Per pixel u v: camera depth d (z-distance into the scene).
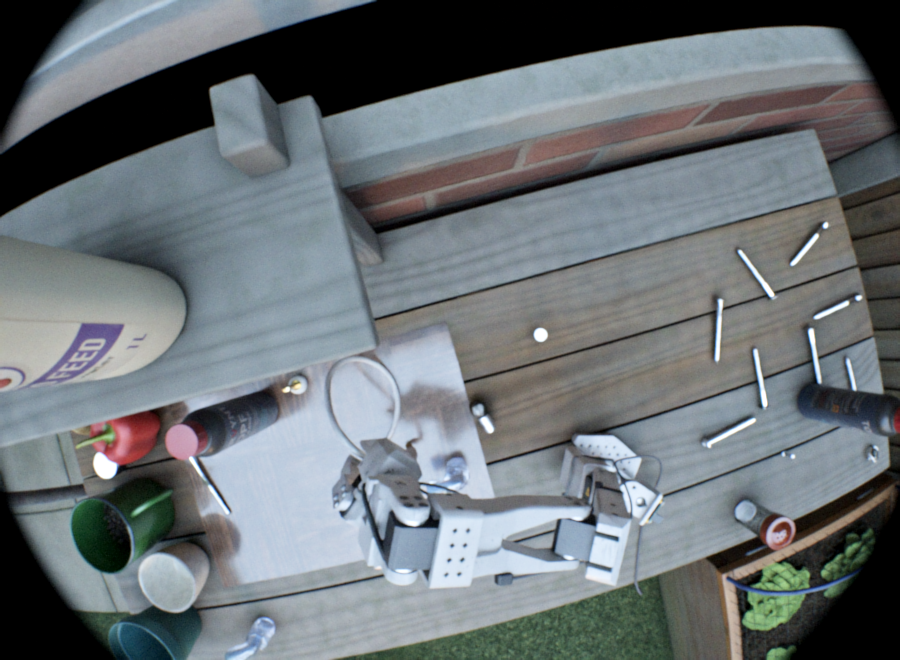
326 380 0.458
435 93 0.285
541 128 0.316
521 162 0.481
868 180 0.897
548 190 0.556
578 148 0.482
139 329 0.182
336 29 0.287
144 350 0.196
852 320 0.550
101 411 0.218
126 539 0.503
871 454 0.528
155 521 0.490
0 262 0.110
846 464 0.540
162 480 0.538
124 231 0.222
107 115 0.284
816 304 0.550
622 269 0.552
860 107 0.546
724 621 0.909
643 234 0.554
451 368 0.545
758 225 0.555
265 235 0.222
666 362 0.547
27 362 0.130
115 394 0.218
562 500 0.312
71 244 0.222
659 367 0.546
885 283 0.954
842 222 0.556
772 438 0.542
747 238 0.554
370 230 0.492
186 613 0.506
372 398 0.543
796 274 0.552
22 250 0.124
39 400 0.218
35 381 0.147
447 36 0.287
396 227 0.609
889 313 0.958
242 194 0.223
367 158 0.289
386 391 0.543
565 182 0.613
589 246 0.553
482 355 0.546
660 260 0.552
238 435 0.434
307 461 0.539
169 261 0.221
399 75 0.286
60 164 0.283
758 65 0.288
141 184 0.223
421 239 0.553
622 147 0.517
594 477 0.394
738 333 0.548
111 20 0.226
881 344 1.005
